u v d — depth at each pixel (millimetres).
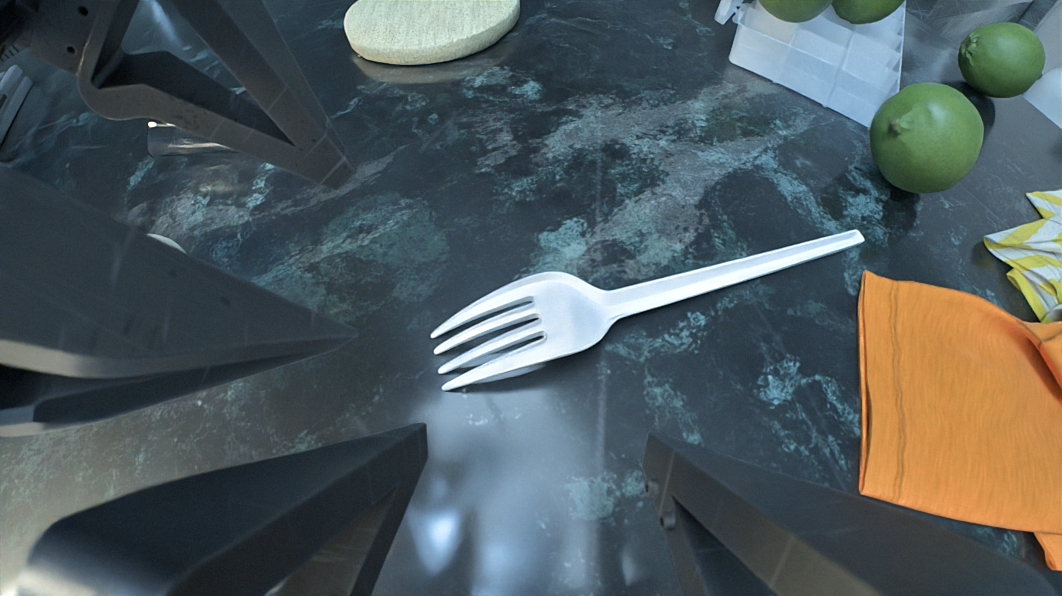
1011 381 143
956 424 147
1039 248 179
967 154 169
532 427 169
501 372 167
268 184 242
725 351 179
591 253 206
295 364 186
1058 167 229
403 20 296
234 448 168
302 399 178
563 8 322
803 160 232
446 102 266
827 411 163
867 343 172
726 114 252
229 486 53
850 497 53
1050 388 141
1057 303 169
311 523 55
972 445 141
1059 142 243
